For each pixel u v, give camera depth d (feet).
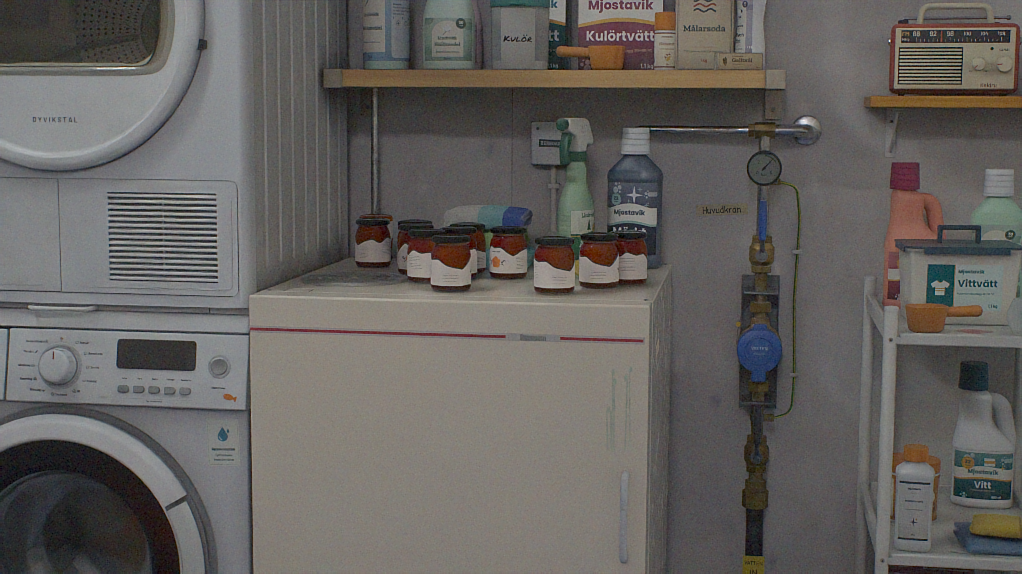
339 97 9.013
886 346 7.567
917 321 7.662
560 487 7.184
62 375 7.537
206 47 7.316
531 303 7.101
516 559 7.263
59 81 7.459
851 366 9.109
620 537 7.044
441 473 7.271
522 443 7.187
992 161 8.831
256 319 7.328
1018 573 9.099
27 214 7.583
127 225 7.504
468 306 7.148
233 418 7.515
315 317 7.278
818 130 8.946
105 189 7.499
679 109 9.088
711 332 9.222
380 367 7.256
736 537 9.352
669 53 8.345
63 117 7.469
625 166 8.559
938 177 8.892
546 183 9.274
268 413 7.377
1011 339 7.469
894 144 8.897
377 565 7.382
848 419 9.151
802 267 9.084
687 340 9.251
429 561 7.336
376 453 7.312
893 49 8.543
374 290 7.543
